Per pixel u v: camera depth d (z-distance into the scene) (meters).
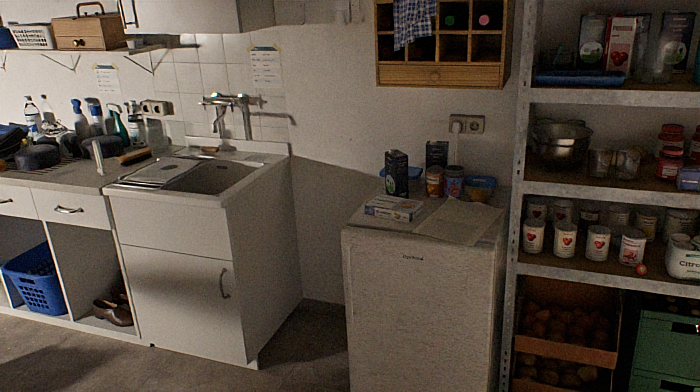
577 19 2.016
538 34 2.068
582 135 2.003
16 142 2.705
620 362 2.283
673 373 1.947
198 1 2.201
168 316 2.547
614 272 1.914
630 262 1.942
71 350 2.779
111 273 3.050
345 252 2.013
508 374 2.199
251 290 2.445
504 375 2.350
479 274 1.850
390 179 2.181
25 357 2.746
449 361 2.027
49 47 2.679
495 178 2.219
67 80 3.001
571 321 2.245
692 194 1.717
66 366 2.666
